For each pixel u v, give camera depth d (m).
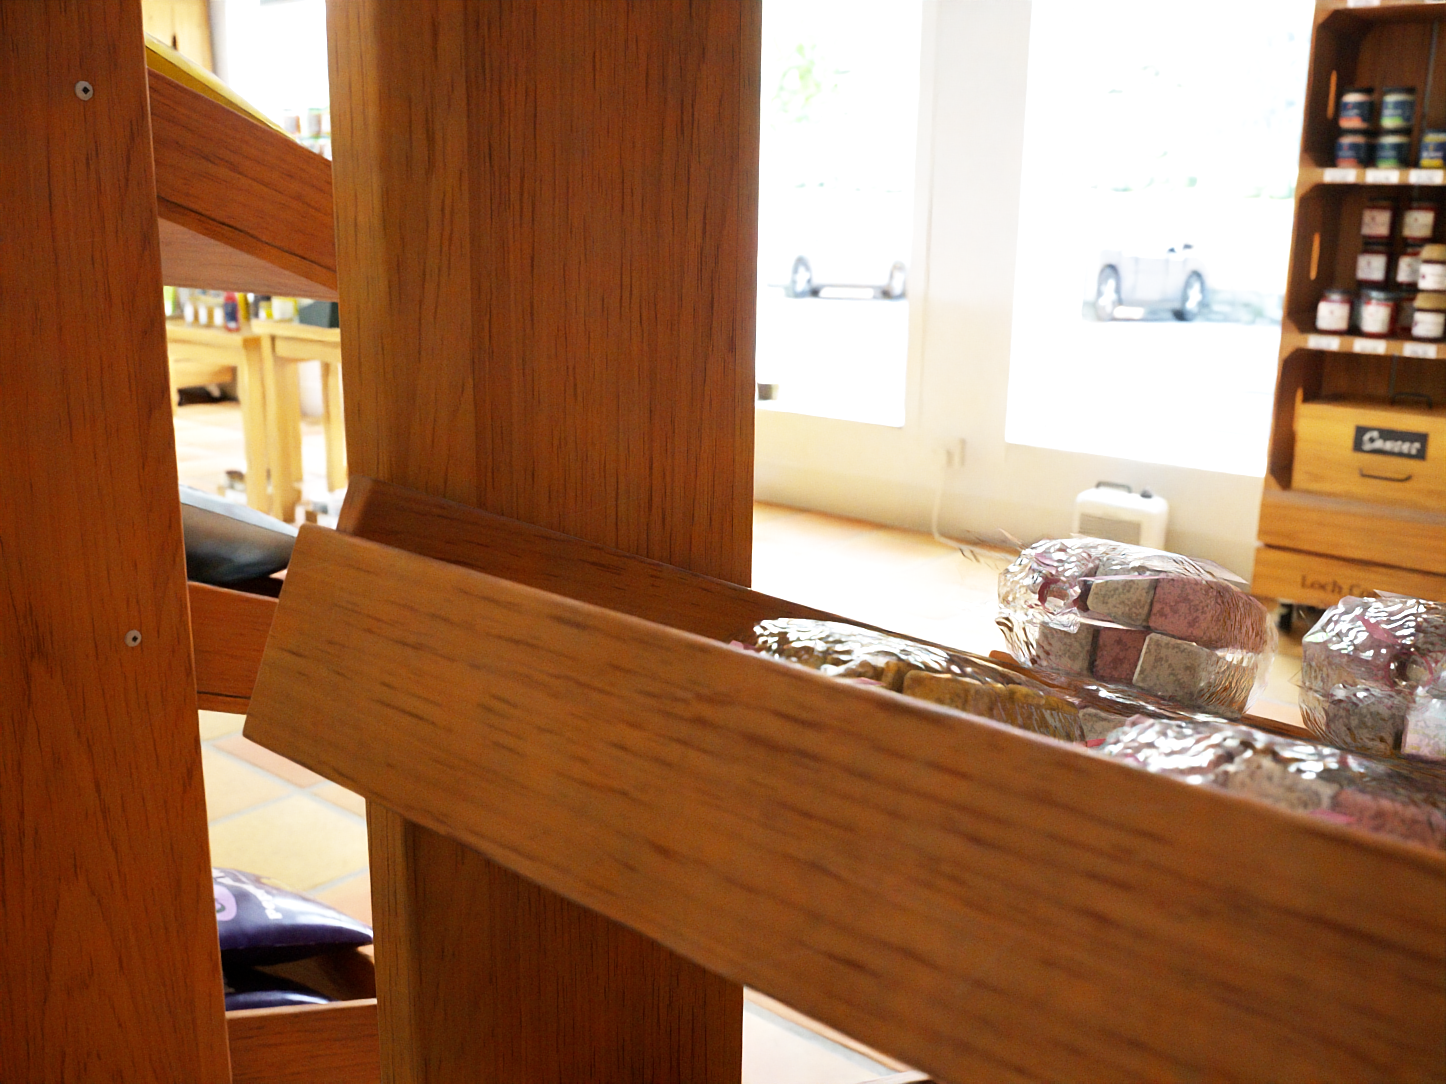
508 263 0.376
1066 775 0.206
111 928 0.733
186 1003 0.778
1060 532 3.818
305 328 3.784
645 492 0.433
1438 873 0.174
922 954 0.215
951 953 0.212
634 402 0.423
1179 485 3.582
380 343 0.352
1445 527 2.873
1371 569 2.984
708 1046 0.510
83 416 0.676
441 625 0.299
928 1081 0.626
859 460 4.215
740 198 0.443
